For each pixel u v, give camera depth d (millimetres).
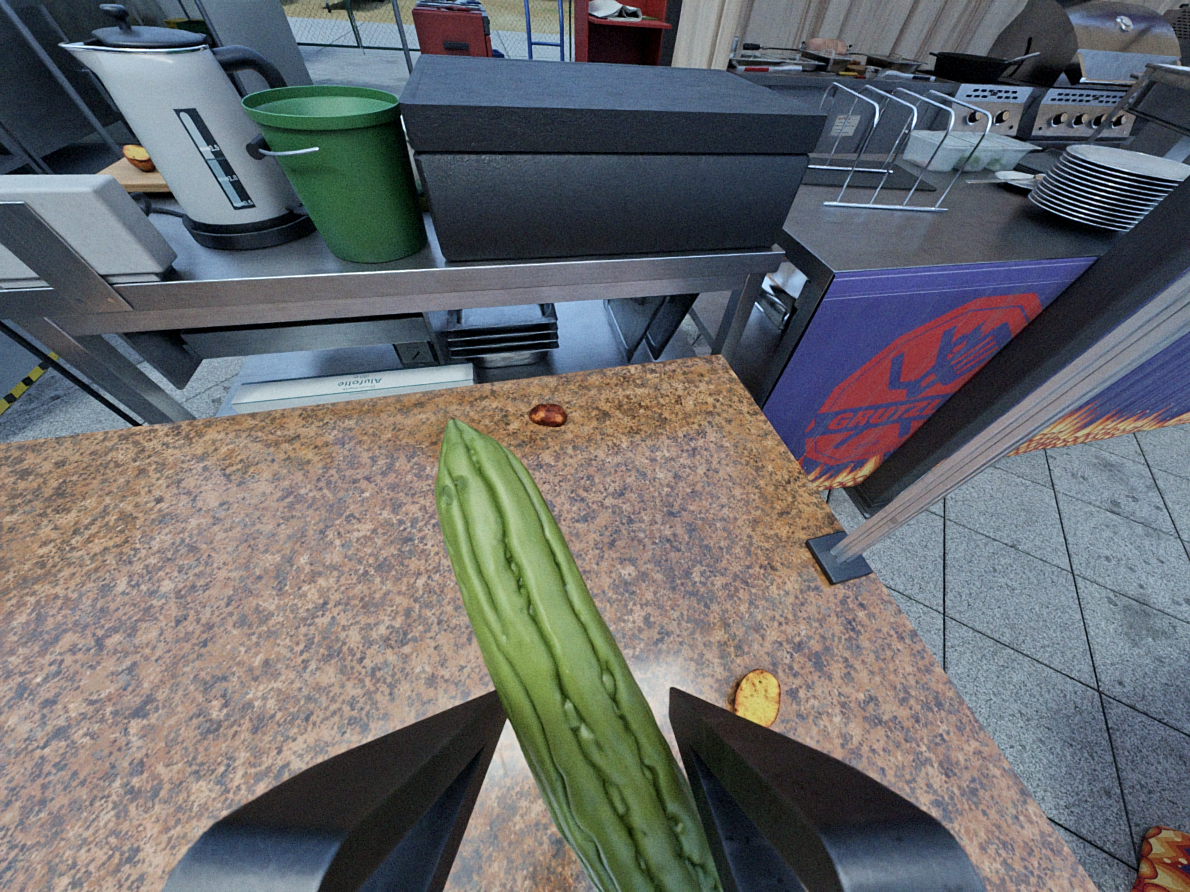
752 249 695
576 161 526
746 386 1003
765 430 638
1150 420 1634
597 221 595
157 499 494
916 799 353
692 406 663
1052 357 862
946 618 1172
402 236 576
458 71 603
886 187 965
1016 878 325
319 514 495
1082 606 1222
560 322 1134
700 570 479
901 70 2346
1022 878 325
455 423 124
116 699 364
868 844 52
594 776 92
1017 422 289
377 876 75
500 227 570
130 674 376
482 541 101
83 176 449
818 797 61
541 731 95
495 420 615
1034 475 1556
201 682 376
